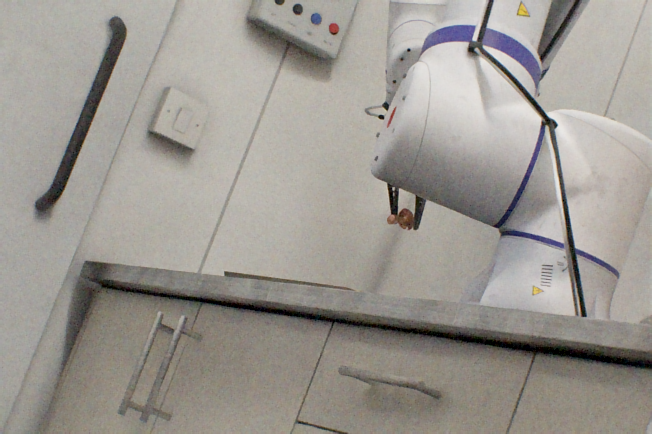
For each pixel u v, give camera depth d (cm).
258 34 355.5
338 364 253.0
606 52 331.8
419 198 336.1
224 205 353.2
